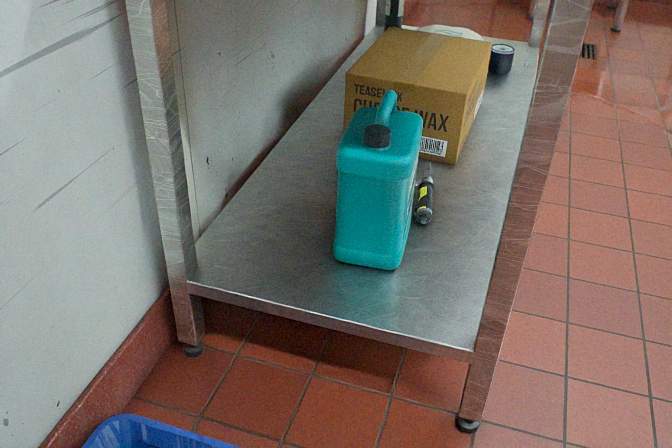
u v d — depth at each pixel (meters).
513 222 0.840
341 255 1.146
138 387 1.153
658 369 1.237
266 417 1.116
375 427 1.107
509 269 0.884
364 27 2.297
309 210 1.294
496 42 2.157
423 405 1.149
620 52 2.703
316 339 1.274
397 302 1.078
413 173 1.118
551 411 1.147
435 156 1.467
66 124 0.837
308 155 1.478
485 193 1.370
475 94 1.524
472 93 1.461
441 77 1.426
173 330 1.247
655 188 1.796
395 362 1.231
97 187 0.932
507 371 1.222
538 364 1.239
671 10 3.253
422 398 1.162
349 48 2.155
